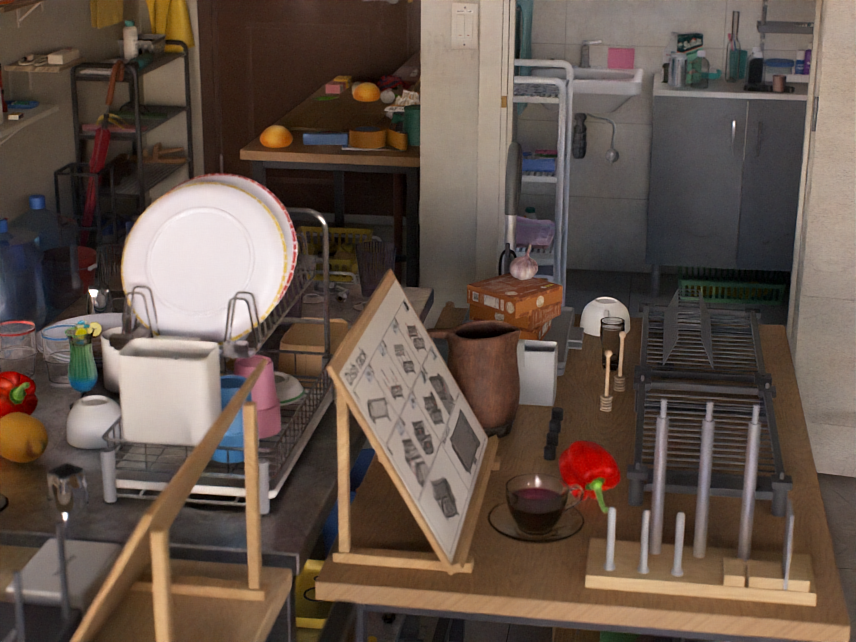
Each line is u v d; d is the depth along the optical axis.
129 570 1.597
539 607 1.969
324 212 6.650
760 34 5.638
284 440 2.312
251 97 6.530
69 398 2.519
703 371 2.660
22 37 5.310
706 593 1.976
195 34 6.483
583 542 2.123
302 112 4.892
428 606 1.994
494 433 2.458
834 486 4.099
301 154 4.348
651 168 5.493
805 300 4.016
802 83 5.542
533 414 2.574
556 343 2.621
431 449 2.131
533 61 4.996
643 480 2.226
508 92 4.076
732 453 2.423
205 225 2.134
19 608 1.622
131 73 5.758
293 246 2.178
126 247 2.157
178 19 6.355
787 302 5.645
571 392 2.673
